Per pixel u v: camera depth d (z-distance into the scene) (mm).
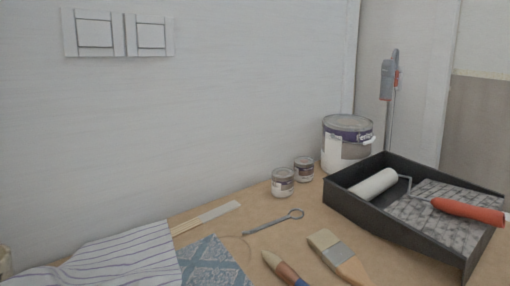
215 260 468
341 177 693
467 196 625
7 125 403
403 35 1848
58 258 470
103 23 456
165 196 581
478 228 502
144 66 515
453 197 623
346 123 803
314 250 500
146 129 535
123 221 532
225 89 640
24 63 405
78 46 443
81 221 485
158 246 489
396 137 1955
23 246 436
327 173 796
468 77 1623
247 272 449
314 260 481
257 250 497
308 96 839
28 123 418
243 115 686
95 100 471
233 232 540
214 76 616
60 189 457
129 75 501
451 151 1733
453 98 1696
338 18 880
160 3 517
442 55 1633
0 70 389
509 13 1449
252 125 710
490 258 508
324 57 862
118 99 495
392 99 1887
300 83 807
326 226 572
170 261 457
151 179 556
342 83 941
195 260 466
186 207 618
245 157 710
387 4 1917
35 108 421
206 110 615
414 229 478
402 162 786
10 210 419
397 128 1943
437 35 1644
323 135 807
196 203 634
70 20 426
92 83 465
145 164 544
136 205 544
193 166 615
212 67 609
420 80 1787
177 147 583
